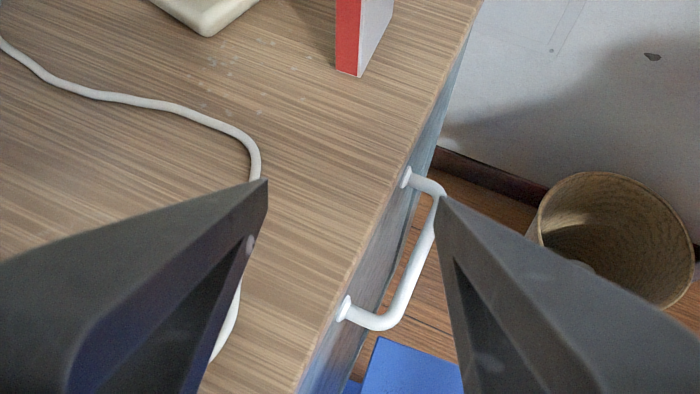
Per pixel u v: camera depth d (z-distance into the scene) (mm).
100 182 300
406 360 399
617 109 893
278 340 259
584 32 798
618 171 1017
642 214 947
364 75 348
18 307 58
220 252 98
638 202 937
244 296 270
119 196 296
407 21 375
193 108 329
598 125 941
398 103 337
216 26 351
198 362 96
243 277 275
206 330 98
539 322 71
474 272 99
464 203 1215
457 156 1188
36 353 54
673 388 57
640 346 63
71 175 301
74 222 287
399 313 374
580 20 785
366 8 297
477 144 1133
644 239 962
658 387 57
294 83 342
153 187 299
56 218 287
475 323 103
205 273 91
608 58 818
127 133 317
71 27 359
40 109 324
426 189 429
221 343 244
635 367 59
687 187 974
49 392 53
